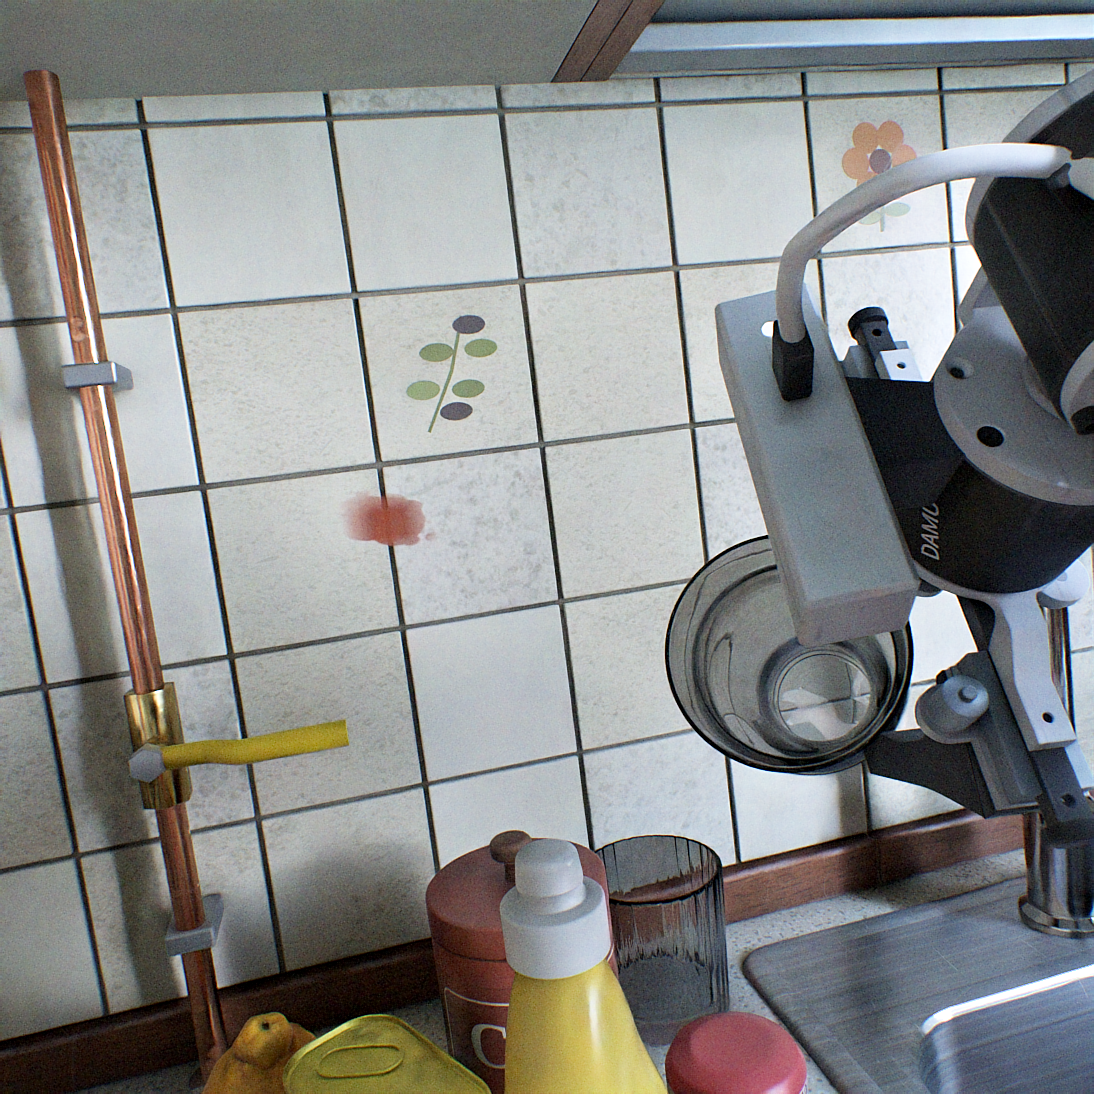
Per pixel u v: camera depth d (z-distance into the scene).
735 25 0.528
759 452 0.214
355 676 0.547
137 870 0.526
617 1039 0.252
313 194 0.520
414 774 0.560
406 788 0.563
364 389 0.535
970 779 0.253
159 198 0.501
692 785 0.605
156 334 0.506
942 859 0.644
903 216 0.608
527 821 0.580
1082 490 0.201
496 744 0.571
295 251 0.520
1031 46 0.585
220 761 0.461
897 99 0.600
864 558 0.195
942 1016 0.496
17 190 0.485
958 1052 0.497
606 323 0.566
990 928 0.567
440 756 0.563
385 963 0.556
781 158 0.584
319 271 0.524
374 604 0.546
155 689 0.485
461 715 0.564
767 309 0.233
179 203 0.504
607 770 0.590
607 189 0.560
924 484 0.219
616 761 0.591
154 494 0.516
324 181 0.521
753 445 0.218
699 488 0.593
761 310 0.233
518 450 0.560
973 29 0.564
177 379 0.511
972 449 0.209
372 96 0.523
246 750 0.458
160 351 0.508
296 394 0.526
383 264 0.532
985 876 0.632
